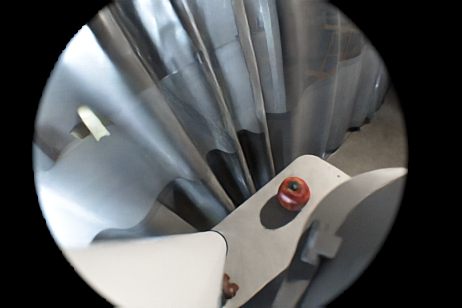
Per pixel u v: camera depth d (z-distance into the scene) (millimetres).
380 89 973
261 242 320
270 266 287
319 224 86
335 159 1142
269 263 291
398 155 969
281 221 334
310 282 76
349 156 1116
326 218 94
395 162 952
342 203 96
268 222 341
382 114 1231
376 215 67
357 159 1080
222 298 274
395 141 1040
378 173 98
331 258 74
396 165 936
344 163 1098
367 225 68
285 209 347
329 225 91
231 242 339
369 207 77
